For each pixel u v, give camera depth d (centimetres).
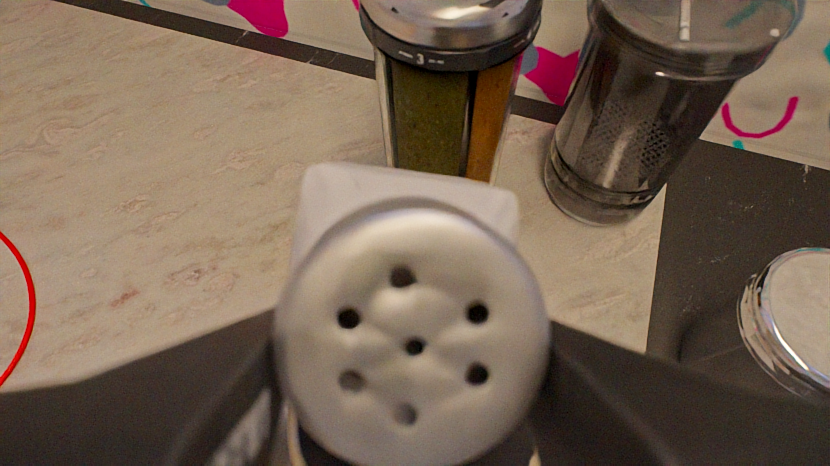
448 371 7.3
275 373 7.9
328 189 10.0
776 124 35.5
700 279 33.0
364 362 7.2
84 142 39.0
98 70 42.8
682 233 34.7
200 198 36.4
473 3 19.4
